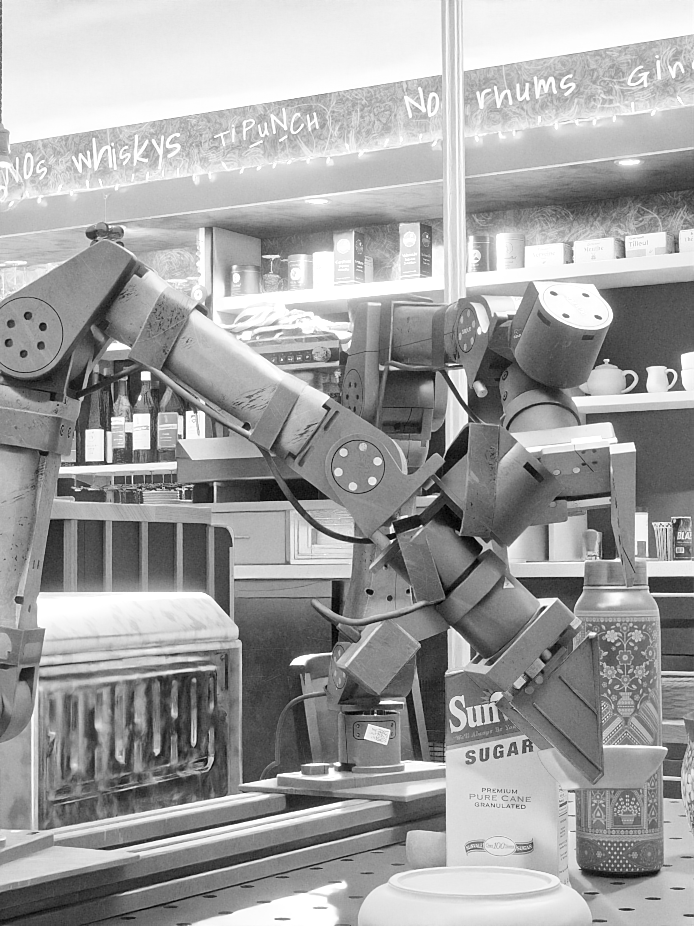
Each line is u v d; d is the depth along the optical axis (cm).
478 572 128.6
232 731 361.5
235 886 149.9
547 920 106.4
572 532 565.8
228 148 591.5
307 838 160.6
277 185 572.3
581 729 126.9
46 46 521.3
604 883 150.1
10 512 132.2
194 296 618.0
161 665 336.1
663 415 564.6
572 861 161.5
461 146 221.7
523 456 128.1
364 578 179.6
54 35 510.7
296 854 157.7
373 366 175.3
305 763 340.5
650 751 127.7
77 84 562.1
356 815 166.4
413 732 375.6
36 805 293.0
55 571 433.2
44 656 297.1
